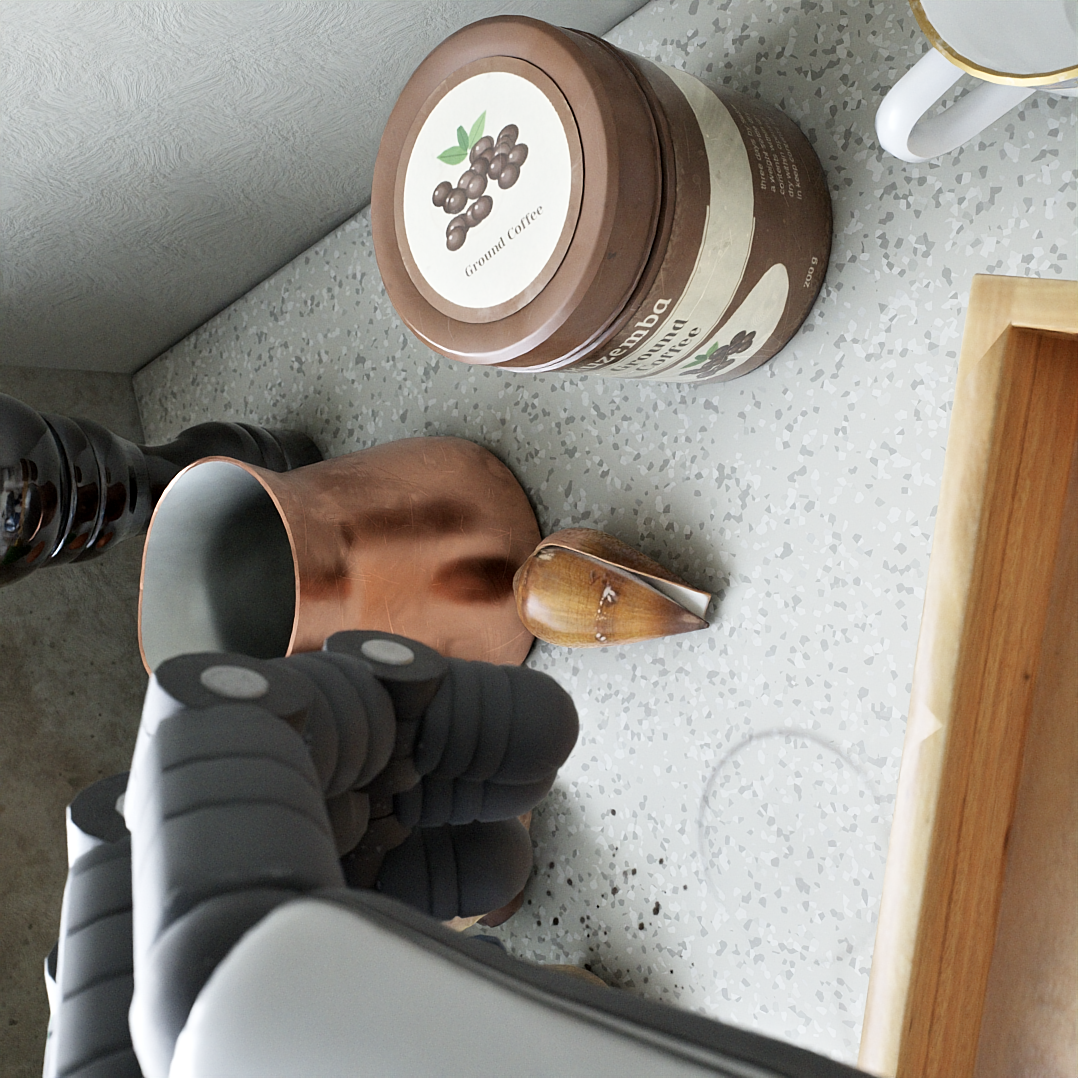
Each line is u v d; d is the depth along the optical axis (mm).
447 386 474
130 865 187
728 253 350
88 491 436
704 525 411
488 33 336
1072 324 290
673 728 419
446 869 250
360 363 500
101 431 450
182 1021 130
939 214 365
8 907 484
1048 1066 339
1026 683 336
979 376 302
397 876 248
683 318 352
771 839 399
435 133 349
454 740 207
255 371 536
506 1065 119
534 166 329
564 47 322
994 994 347
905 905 315
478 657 437
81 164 428
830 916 388
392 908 135
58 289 502
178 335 567
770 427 397
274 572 463
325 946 128
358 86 428
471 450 454
